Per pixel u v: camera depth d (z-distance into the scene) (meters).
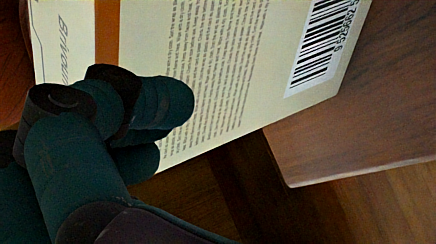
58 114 0.155
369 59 0.371
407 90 0.355
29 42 0.585
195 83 0.325
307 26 0.339
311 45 0.353
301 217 2.129
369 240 1.870
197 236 0.127
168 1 0.277
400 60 0.351
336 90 0.400
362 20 0.360
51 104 0.157
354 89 0.390
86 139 0.150
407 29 0.340
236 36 0.316
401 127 0.369
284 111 0.387
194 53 0.309
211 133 0.364
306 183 0.471
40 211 0.158
